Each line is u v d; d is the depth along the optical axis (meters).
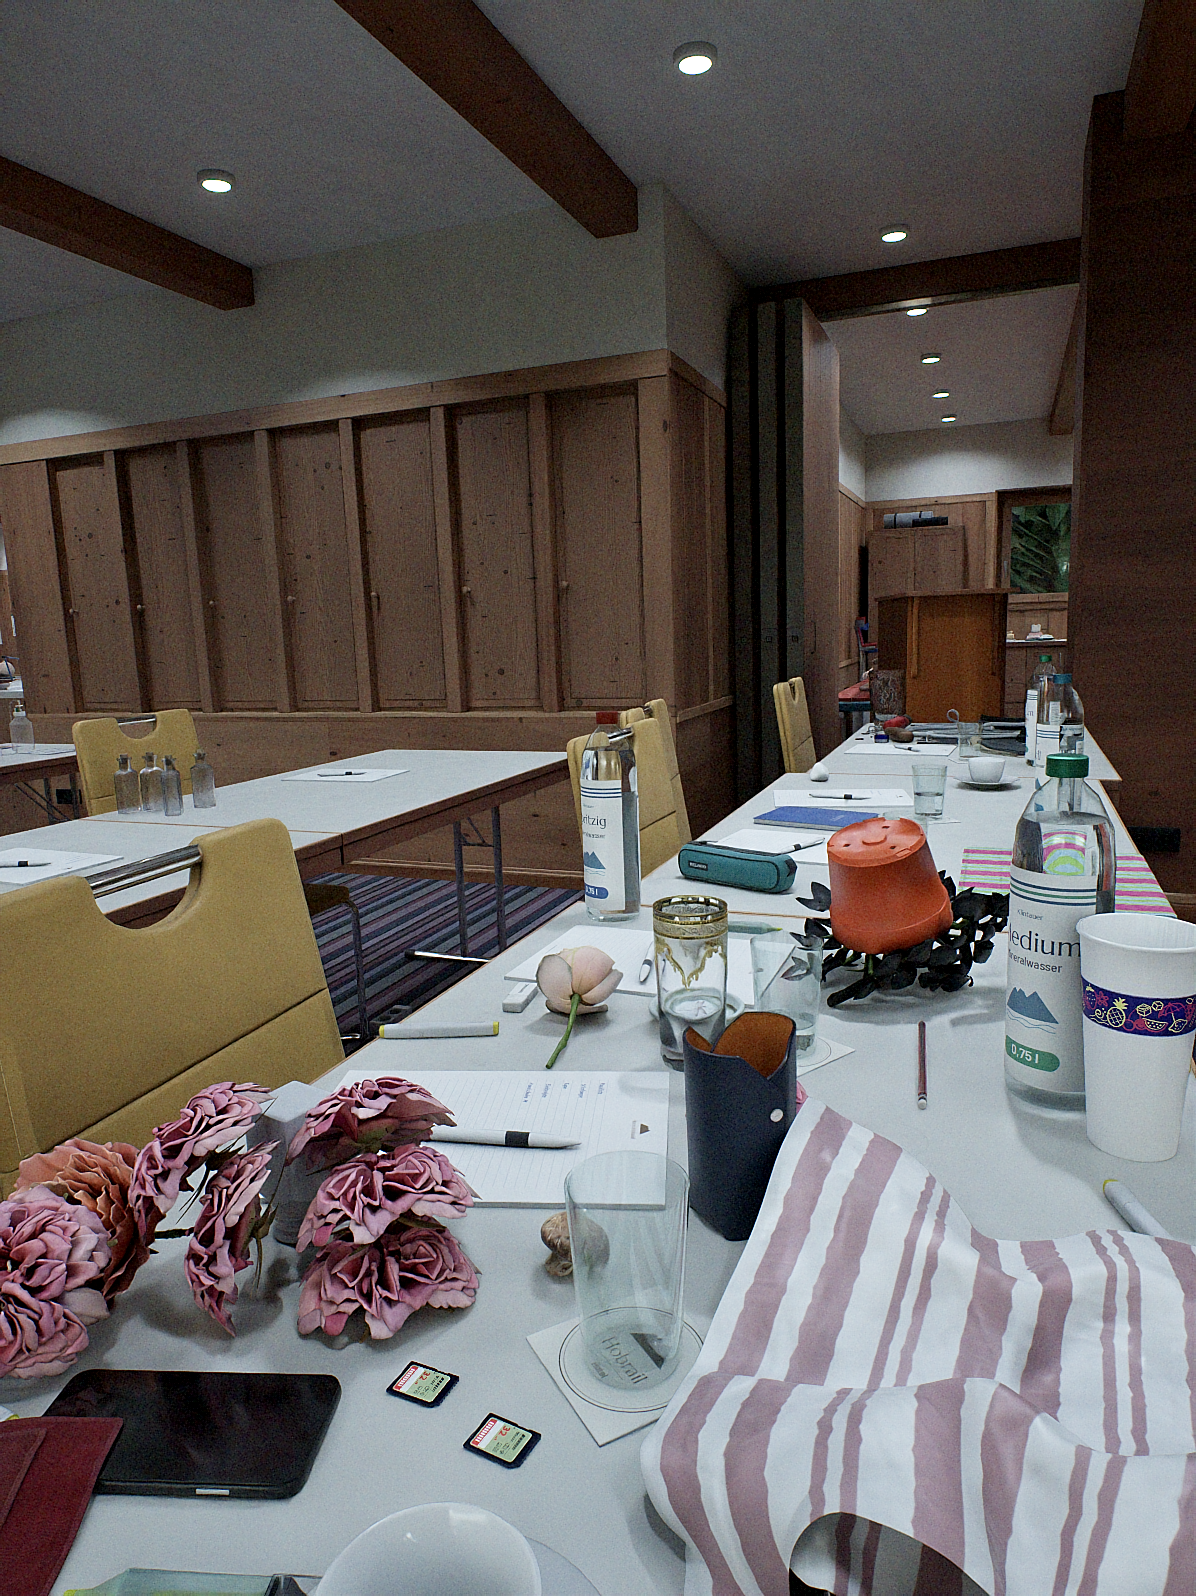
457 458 4.365
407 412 4.405
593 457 4.132
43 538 5.265
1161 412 3.332
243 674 4.987
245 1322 0.598
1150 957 0.699
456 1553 0.391
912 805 2.123
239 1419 0.511
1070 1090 0.803
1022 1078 0.823
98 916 0.837
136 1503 0.473
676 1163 0.758
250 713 4.944
